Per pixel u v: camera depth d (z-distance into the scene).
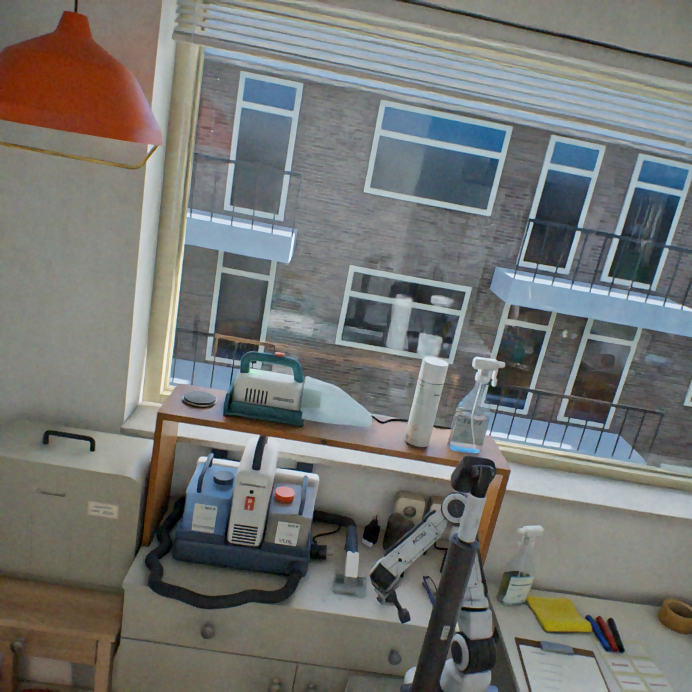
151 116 1.292
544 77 1.616
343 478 1.889
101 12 1.502
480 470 1.126
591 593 2.028
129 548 1.614
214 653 1.582
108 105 1.181
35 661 2.072
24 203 1.632
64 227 1.652
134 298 1.712
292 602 1.556
